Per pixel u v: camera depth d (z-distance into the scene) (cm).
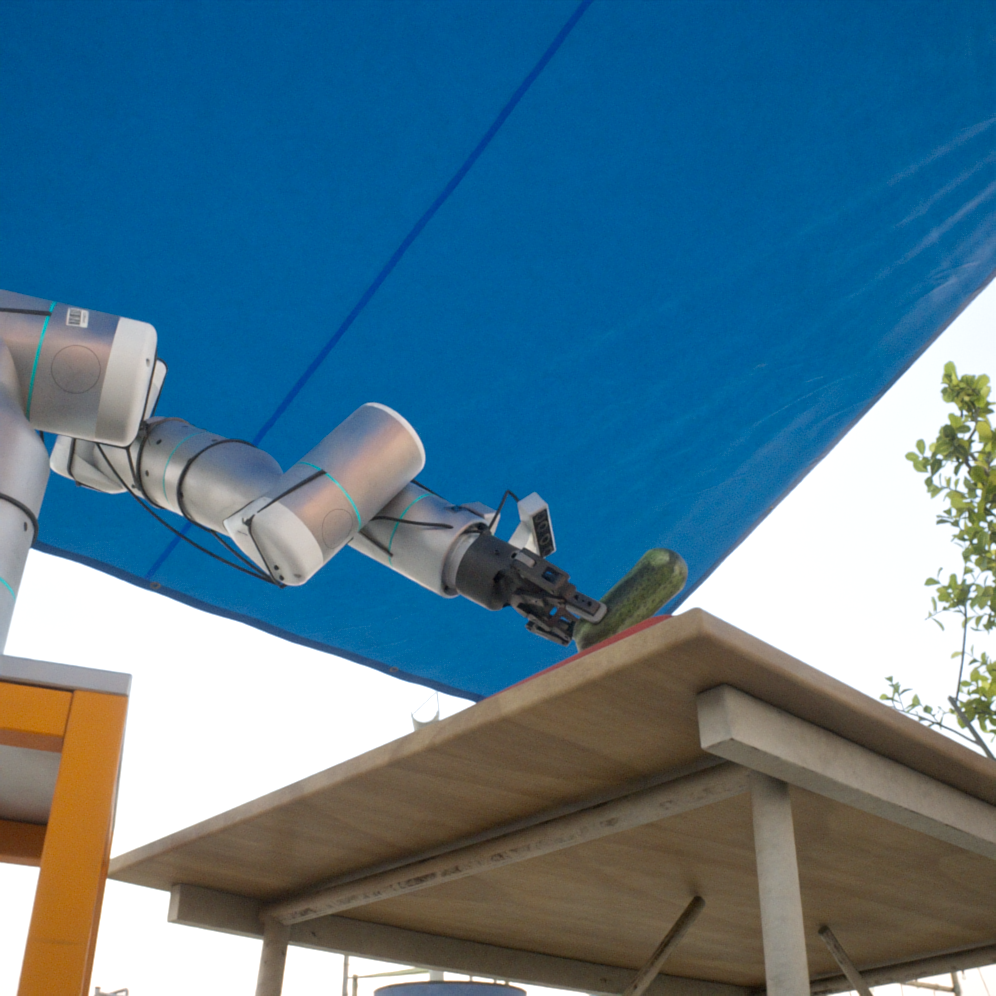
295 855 89.7
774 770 62.9
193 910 97.5
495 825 82.4
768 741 61.2
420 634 320.0
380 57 190.2
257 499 111.5
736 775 67.9
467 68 196.5
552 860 90.8
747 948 124.8
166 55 180.0
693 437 292.6
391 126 200.2
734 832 84.8
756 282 258.7
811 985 141.9
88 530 257.2
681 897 102.6
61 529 255.5
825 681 63.0
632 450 286.1
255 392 235.9
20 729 62.4
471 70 197.0
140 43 177.7
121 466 127.6
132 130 187.5
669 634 57.1
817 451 324.8
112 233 200.1
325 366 235.4
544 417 266.2
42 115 181.3
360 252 217.5
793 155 235.1
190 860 91.6
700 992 141.2
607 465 286.9
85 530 257.1
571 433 273.3
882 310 286.9
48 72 176.8
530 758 70.3
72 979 55.6
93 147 187.9
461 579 116.6
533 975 122.4
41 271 202.4
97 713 64.3
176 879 97.2
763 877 62.7
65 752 62.4
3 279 201.8
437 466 267.3
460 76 197.1
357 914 107.7
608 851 88.7
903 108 238.5
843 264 266.7
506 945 120.7
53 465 132.2
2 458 84.4
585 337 250.8
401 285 225.7
